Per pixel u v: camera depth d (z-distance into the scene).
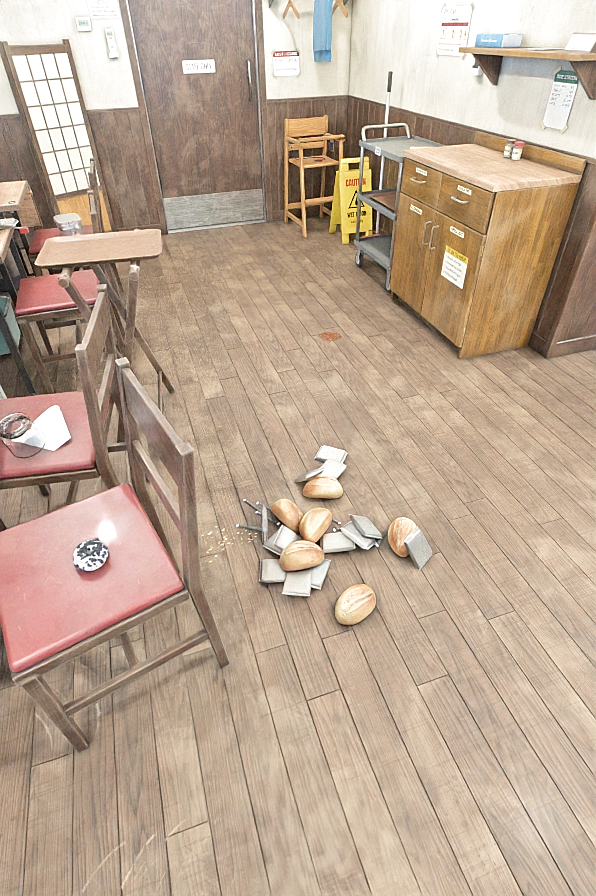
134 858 1.093
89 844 1.113
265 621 1.520
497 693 1.347
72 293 1.663
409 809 1.153
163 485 1.142
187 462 0.912
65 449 1.461
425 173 2.553
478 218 2.247
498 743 1.255
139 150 3.883
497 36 2.308
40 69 3.284
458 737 1.266
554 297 2.515
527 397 2.391
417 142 3.180
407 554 1.671
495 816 1.140
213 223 4.449
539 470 2.006
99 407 1.334
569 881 1.053
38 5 3.222
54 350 2.809
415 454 2.091
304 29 3.742
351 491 1.933
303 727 1.290
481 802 1.161
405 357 2.692
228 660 1.405
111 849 1.105
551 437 2.161
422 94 3.171
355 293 3.330
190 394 2.455
